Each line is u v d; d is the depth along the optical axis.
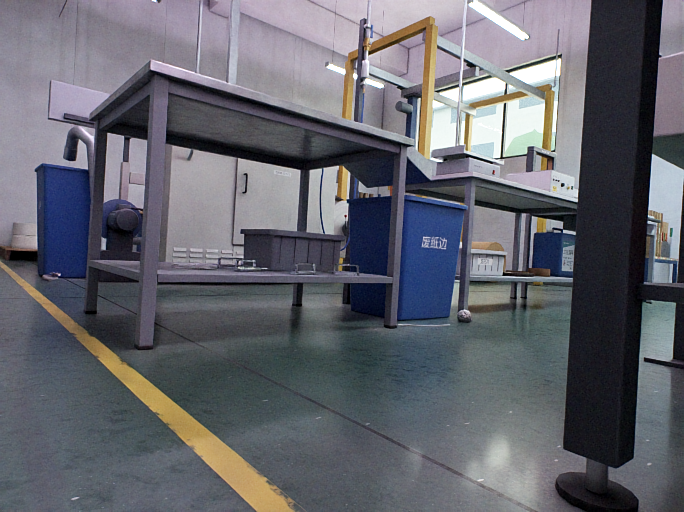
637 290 0.614
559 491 0.642
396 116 9.557
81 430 0.759
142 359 1.224
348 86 5.869
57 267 3.332
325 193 4.497
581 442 0.631
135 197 6.777
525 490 0.650
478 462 0.729
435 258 2.340
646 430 0.925
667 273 5.785
